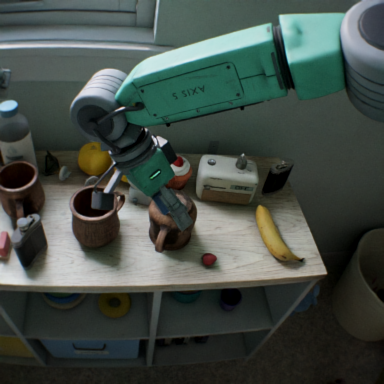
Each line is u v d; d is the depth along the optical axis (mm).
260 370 1096
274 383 1066
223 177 723
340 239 1352
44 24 677
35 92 705
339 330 1248
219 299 917
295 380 1082
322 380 1090
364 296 1091
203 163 741
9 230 623
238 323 874
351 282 1169
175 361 1016
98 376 988
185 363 1023
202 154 890
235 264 667
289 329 1226
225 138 887
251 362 1113
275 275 663
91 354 931
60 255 610
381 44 258
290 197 832
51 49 611
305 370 1113
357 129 931
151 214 621
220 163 745
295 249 719
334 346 1195
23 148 631
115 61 678
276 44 320
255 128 878
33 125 764
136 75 369
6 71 401
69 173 736
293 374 1098
